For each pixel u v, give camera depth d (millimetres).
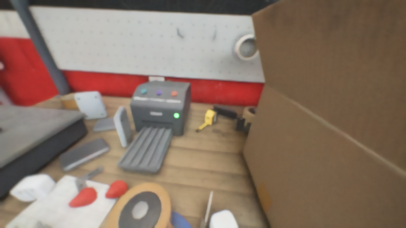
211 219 251
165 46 616
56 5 586
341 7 96
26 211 268
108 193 272
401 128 90
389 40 79
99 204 286
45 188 287
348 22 96
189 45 606
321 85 144
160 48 622
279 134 250
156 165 338
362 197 124
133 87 761
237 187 335
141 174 354
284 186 229
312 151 179
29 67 748
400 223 101
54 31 621
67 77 762
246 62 624
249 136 387
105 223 258
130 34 602
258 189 318
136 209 229
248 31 560
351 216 131
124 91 779
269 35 209
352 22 93
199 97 760
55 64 702
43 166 361
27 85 811
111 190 278
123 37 611
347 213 135
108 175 347
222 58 623
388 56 82
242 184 343
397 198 103
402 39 74
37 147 333
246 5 534
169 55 635
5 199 287
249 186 339
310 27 129
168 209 240
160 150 383
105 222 260
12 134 332
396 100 87
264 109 310
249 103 754
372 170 118
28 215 262
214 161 404
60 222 255
